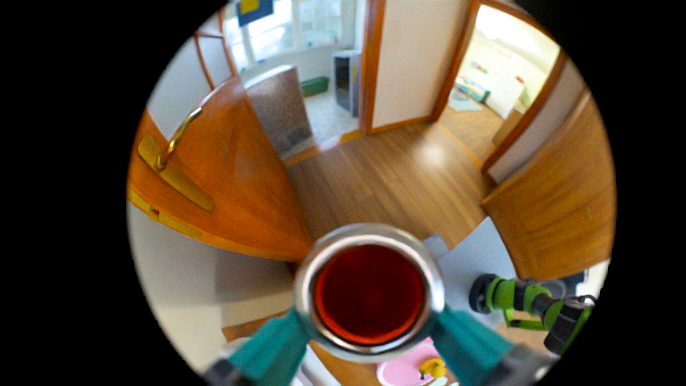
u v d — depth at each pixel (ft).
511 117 4.228
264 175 1.846
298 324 0.168
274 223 1.585
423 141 5.123
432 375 0.291
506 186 2.846
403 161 4.539
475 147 5.514
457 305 1.192
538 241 2.037
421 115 5.503
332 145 4.644
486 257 1.456
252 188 1.281
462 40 1.971
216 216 0.544
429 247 3.346
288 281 2.366
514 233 2.911
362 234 0.261
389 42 2.080
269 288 1.631
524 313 2.130
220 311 0.523
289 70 2.272
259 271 1.645
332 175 4.099
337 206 3.694
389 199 3.894
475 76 9.567
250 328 0.482
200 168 0.447
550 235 1.612
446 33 1.869
